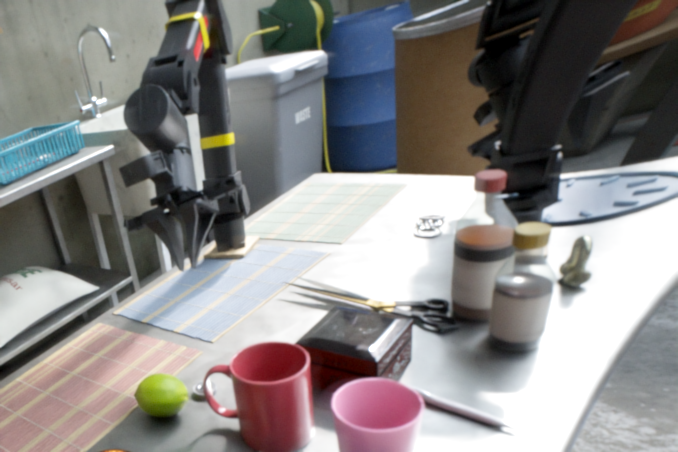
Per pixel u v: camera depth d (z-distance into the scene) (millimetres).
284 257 972
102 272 2277
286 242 1033
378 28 2940
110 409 717
